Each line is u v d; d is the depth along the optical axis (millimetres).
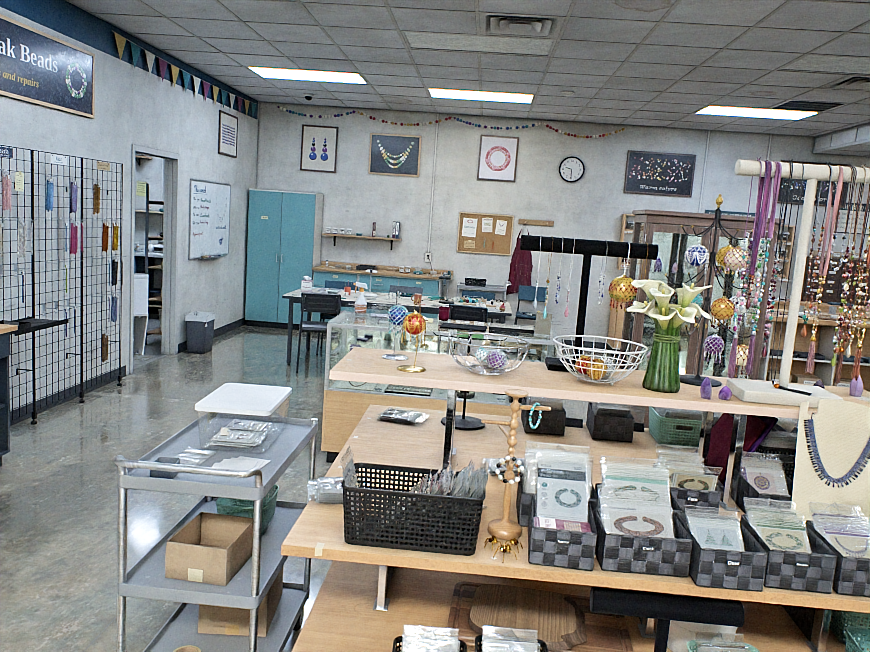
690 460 2182
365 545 1731
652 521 1783
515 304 10019
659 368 2146
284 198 9578
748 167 2057
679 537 1762
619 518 1785
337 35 5806
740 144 9535
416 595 2235
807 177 2058
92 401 5807
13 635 2707
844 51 5210
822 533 1781
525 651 1723
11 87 4789
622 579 1665
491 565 1682
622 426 2721
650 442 2753
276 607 2737
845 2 4153
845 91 6558
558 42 5526
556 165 9728
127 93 6332
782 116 8144
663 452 2190
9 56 4745
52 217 5381
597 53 5794
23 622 2792
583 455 1931
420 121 9768
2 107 4740
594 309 9956
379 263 10067
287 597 2823
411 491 1815
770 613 2279
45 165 5247
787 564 1655
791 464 2287
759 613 2274
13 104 4846
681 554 1678
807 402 1951
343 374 2117
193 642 2494
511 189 9810
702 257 2203
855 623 2105
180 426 5330
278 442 2569
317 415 5864
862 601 1636
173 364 7299
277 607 2748
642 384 2194
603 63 6135
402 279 9551
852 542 1749
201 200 8123
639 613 1695
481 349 2264
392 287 8583
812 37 4914
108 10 5529
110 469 4403
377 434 2611
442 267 10016
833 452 1909
